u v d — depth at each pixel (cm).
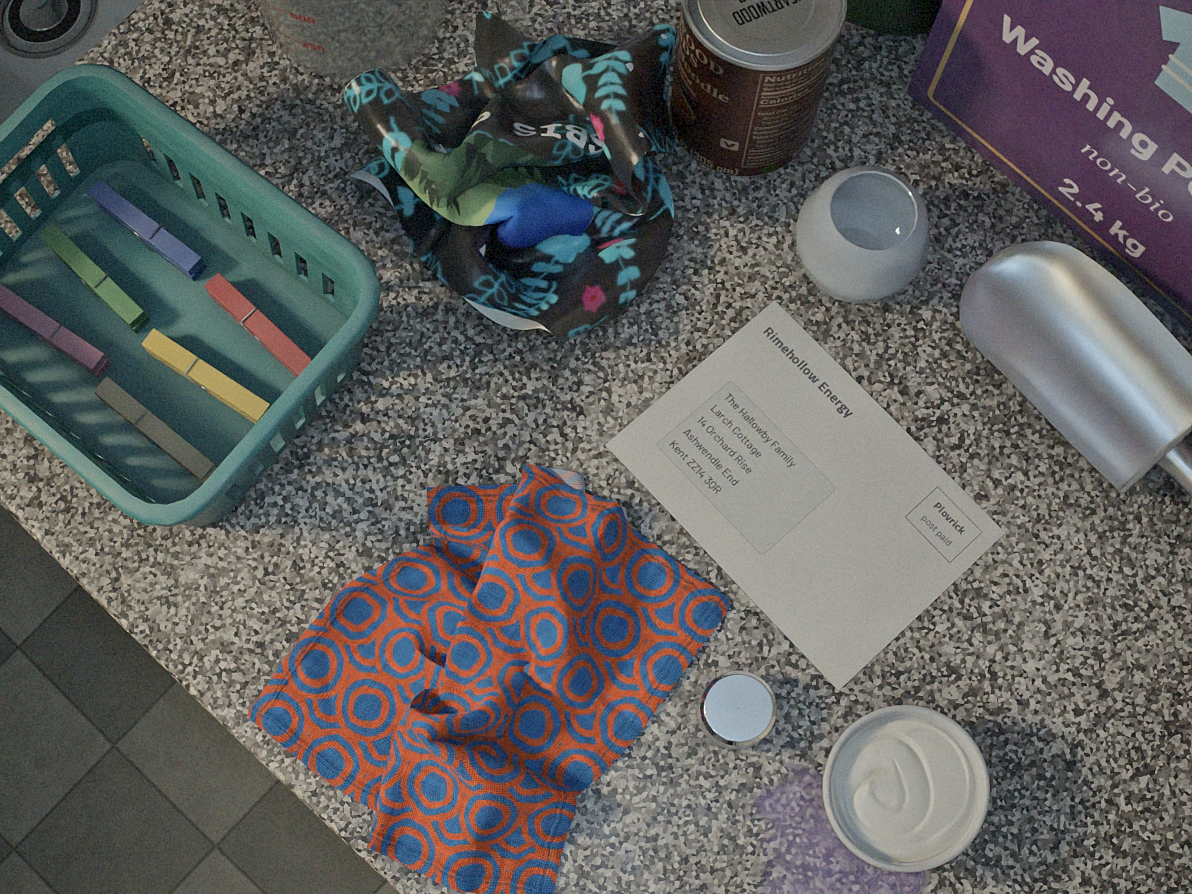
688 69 74.0
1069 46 69.0
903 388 77.5
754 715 70.9
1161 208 72.8
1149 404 76.5
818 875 70.4
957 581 74.6
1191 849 70.9
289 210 71.6
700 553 74.8
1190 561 75.1
